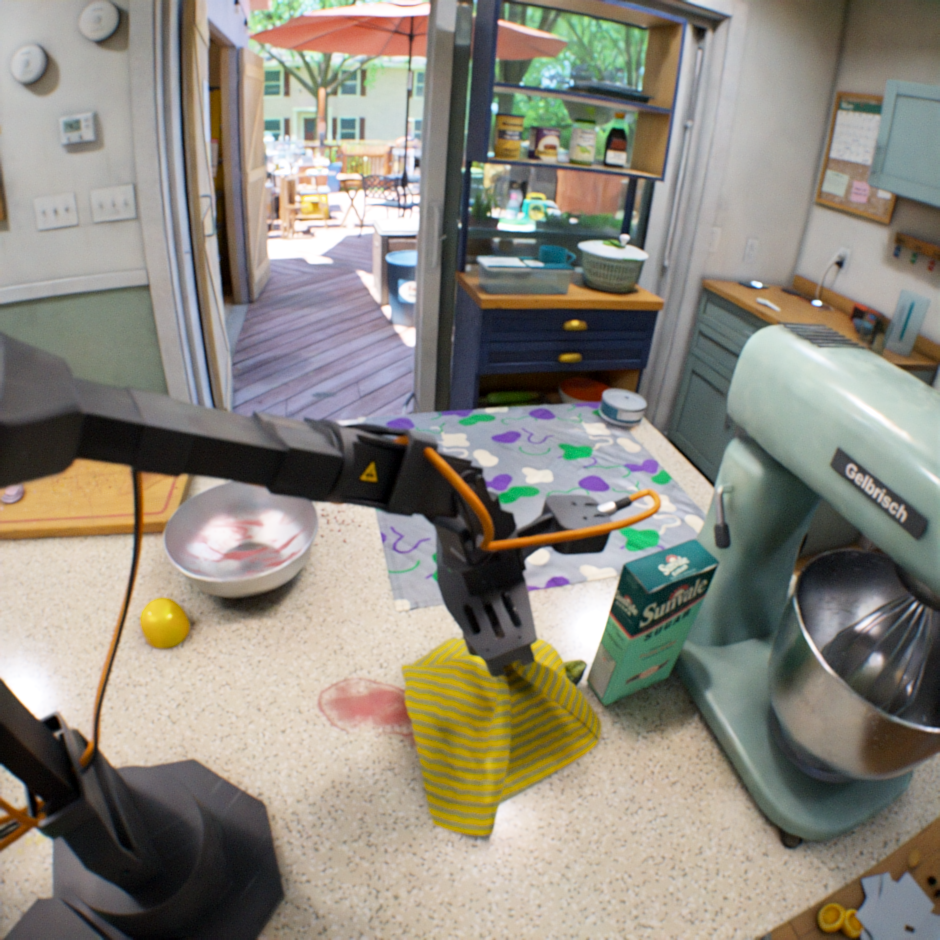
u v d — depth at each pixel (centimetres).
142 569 65.1
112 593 61.0
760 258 239.5
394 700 53.9
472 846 41.7
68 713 46.4
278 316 413.1
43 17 117.4
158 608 55.7
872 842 39.9
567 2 149.6
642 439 103.1
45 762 22.9
